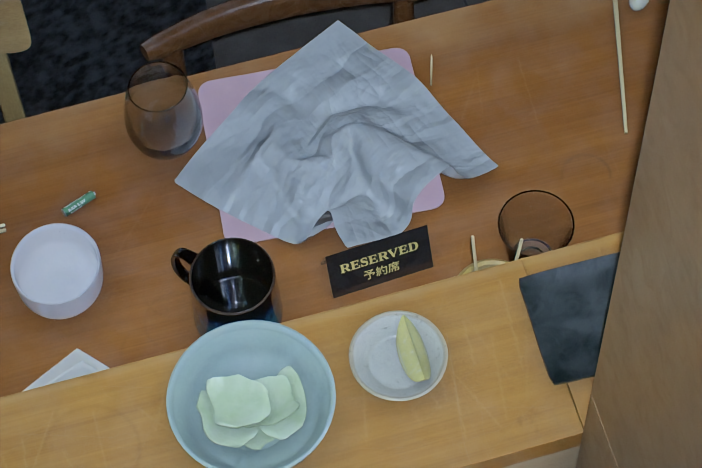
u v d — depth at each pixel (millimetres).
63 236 2169
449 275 2174
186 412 1712
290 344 1729
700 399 1304
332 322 1786
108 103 2299
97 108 2296
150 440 1733
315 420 1709
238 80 2307
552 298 1779
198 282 2129
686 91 1164
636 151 2246
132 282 2180
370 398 1748
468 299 1794
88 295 2120
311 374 1724
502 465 1738
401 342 1749
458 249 2190
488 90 2293
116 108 2295
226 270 2163
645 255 1355
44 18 2740
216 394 1719
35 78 2843
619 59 2305
